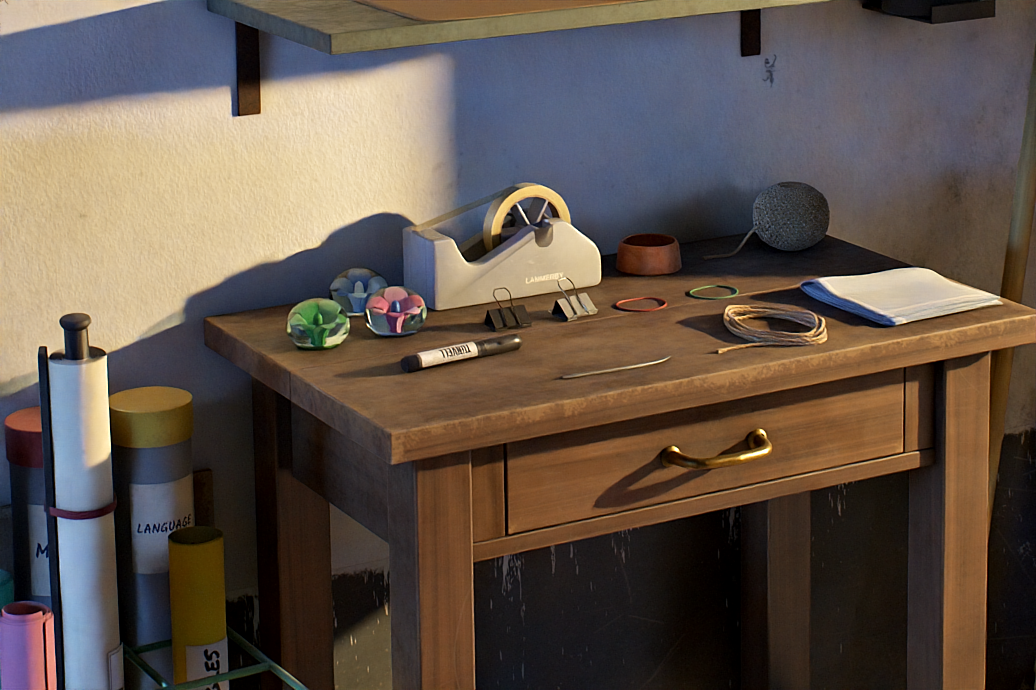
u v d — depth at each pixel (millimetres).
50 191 2687
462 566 2496
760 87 3090
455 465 2477
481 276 2803
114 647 2532
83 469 2477
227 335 2720
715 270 2932
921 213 3230
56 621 2522
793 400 2671
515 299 2827
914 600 2829
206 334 2771
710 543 3146
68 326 2459
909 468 2756
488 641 3015
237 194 2788
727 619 3174
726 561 3161
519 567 3022
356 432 2462
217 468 2821
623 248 2925
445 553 2485
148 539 2657
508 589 3019
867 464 2729
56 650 2528
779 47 3095
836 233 3172
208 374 2801
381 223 2875
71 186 2697
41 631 2402
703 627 3159
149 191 2739
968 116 3244
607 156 3002
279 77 2792
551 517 2551
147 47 2716
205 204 2772
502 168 2938
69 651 2524
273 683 2809
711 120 3063
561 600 3055
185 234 2765
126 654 2644
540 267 2836
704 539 3141
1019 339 2742
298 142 2813
